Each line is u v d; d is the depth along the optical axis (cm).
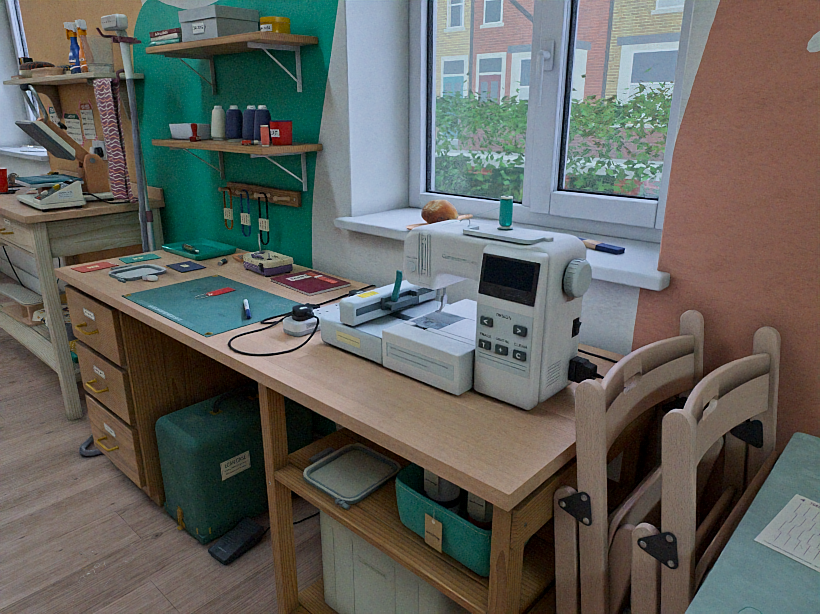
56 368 253.1
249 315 149.9
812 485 87.7
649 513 106.7
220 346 133.9
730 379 100.2
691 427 75.8
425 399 109.4
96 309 183.1
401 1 177.6
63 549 180.9
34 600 162.3
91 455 228.1
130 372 181.0
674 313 121.2
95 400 207.2
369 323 128.6
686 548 80.0
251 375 124.2
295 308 140.1
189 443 173.2
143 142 263.9
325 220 190.2
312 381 116.8
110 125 229.3
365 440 146.0
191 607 159.8
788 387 110.0
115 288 176.9
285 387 116.1
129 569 173.0
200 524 180.3
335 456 137.9
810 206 101.2
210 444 175.6
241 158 214.5
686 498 78.3
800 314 105.9
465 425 100.5
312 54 176.4
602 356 126.6
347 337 127.0
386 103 182.0
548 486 92.0
